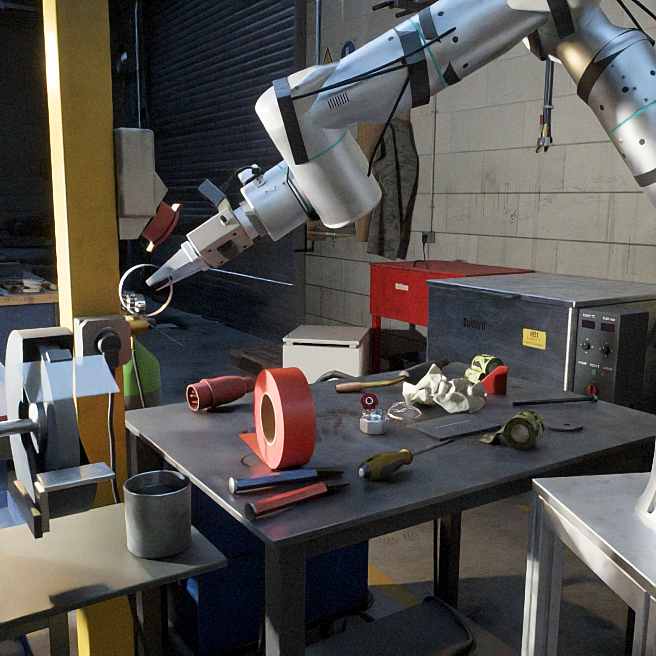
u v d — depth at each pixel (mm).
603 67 956
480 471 1118
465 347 3336
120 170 1136
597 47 961
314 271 6020
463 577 2469
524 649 1143
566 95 3784
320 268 5938
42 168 10644
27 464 849
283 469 1118
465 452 1203
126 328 1140
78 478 755
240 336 6824
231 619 1831
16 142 10457
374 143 4704
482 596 2350
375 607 2280
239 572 1823
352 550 2017
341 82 938
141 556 895
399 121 4787
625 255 3570
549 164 3909
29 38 10347
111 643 1261
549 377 2938
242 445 1226
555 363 2907
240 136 6821
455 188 4532
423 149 4752
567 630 2168
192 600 1798
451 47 938
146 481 951
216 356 5936
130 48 9128
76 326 1128
